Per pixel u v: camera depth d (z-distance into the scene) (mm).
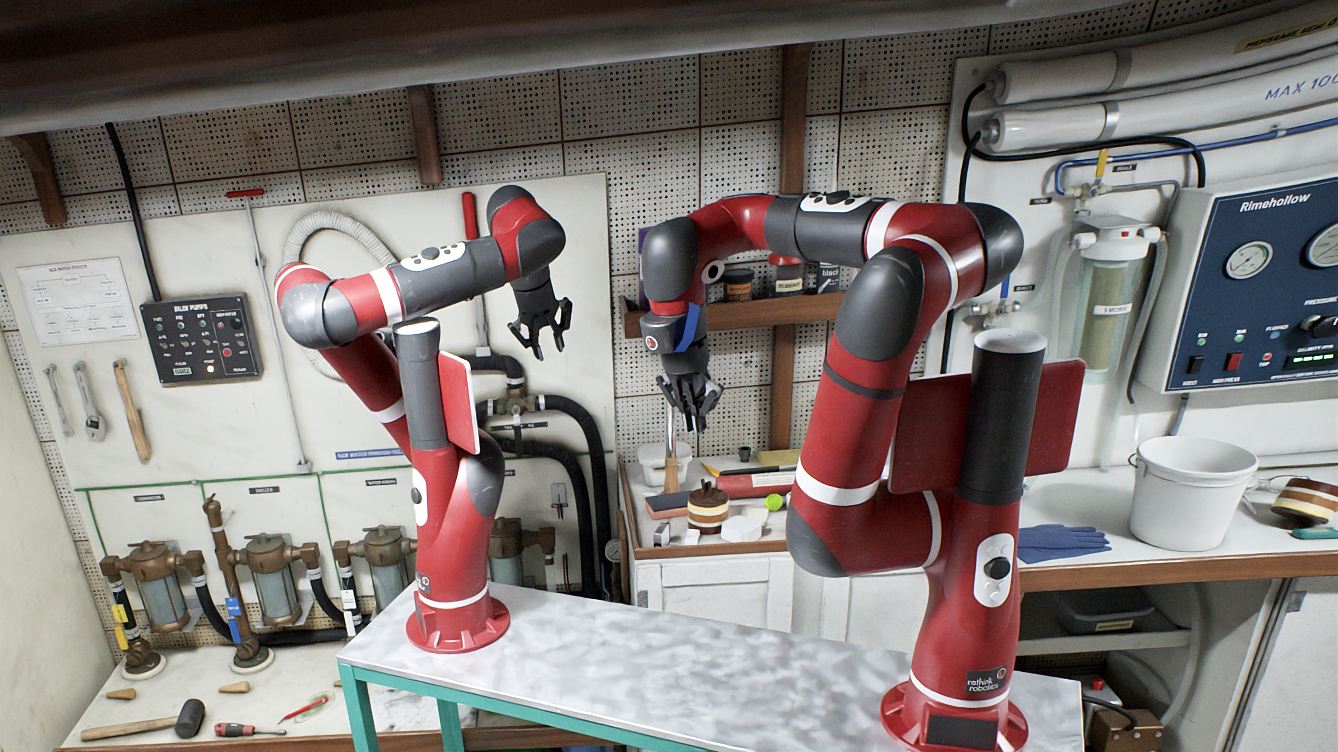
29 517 2443
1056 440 1253
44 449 2528
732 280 2100
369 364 1700
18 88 175
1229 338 2072
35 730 2408
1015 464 1201
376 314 1485
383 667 1732
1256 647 2051
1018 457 1198
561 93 2053
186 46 169
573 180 2119
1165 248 2086
